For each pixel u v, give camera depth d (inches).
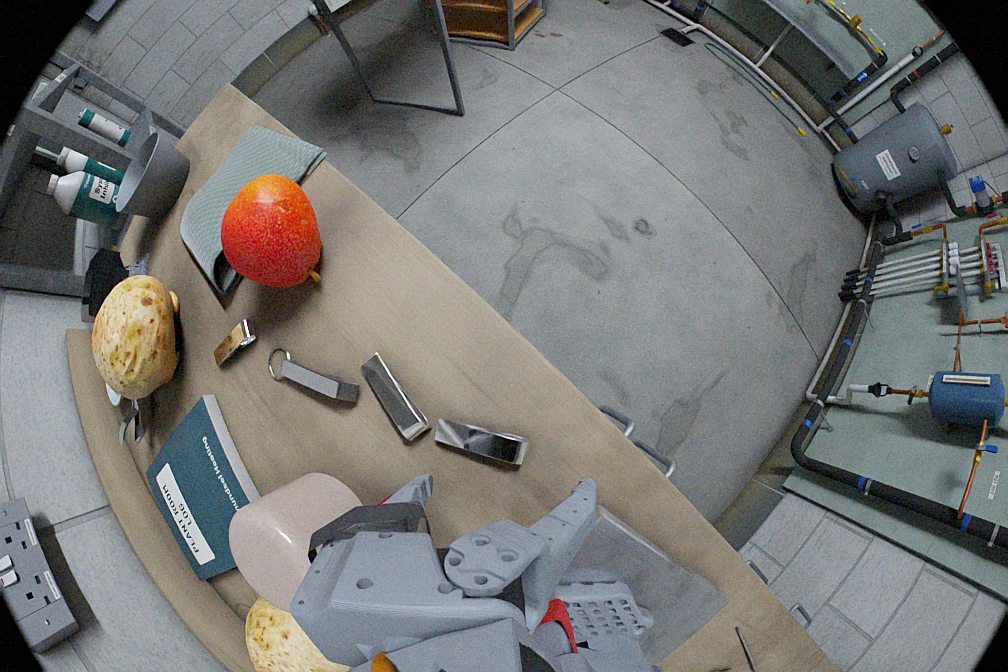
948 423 10.51
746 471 42.55
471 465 7.97
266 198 5.35
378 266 7.92
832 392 35.80
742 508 39.60
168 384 8.32
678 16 38.23
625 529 7.23
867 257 38.91
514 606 2.38
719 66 40.32
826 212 40.55
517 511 7.96
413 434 7.54
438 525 8.04
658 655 7.25
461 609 2.24
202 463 7.65
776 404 42.13
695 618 7.19
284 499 6.01
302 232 6.36
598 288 42.72
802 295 41.46
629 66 41.30
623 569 7.21
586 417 7.85
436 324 7.91
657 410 42.84
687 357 42.53
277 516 5.32
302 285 8.01
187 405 8.28
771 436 42.27
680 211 41.99
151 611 4.73
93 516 4.59
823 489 26.98
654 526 7.86
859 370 31.05
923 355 18.13
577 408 7.86
